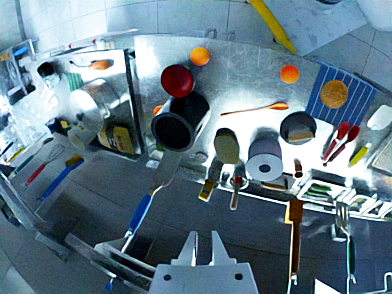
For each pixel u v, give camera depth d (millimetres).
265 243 615
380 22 121
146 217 702
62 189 758
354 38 719
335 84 378
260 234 648
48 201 688
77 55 627
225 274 108
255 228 671
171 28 1200
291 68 389
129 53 623
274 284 477
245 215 721
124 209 721
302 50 476
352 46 766
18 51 1418
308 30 420
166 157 663
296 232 425
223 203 770
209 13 1037
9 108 1464
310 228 644
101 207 714
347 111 420
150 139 788
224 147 679
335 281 423
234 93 548
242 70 487
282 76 416
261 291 462
